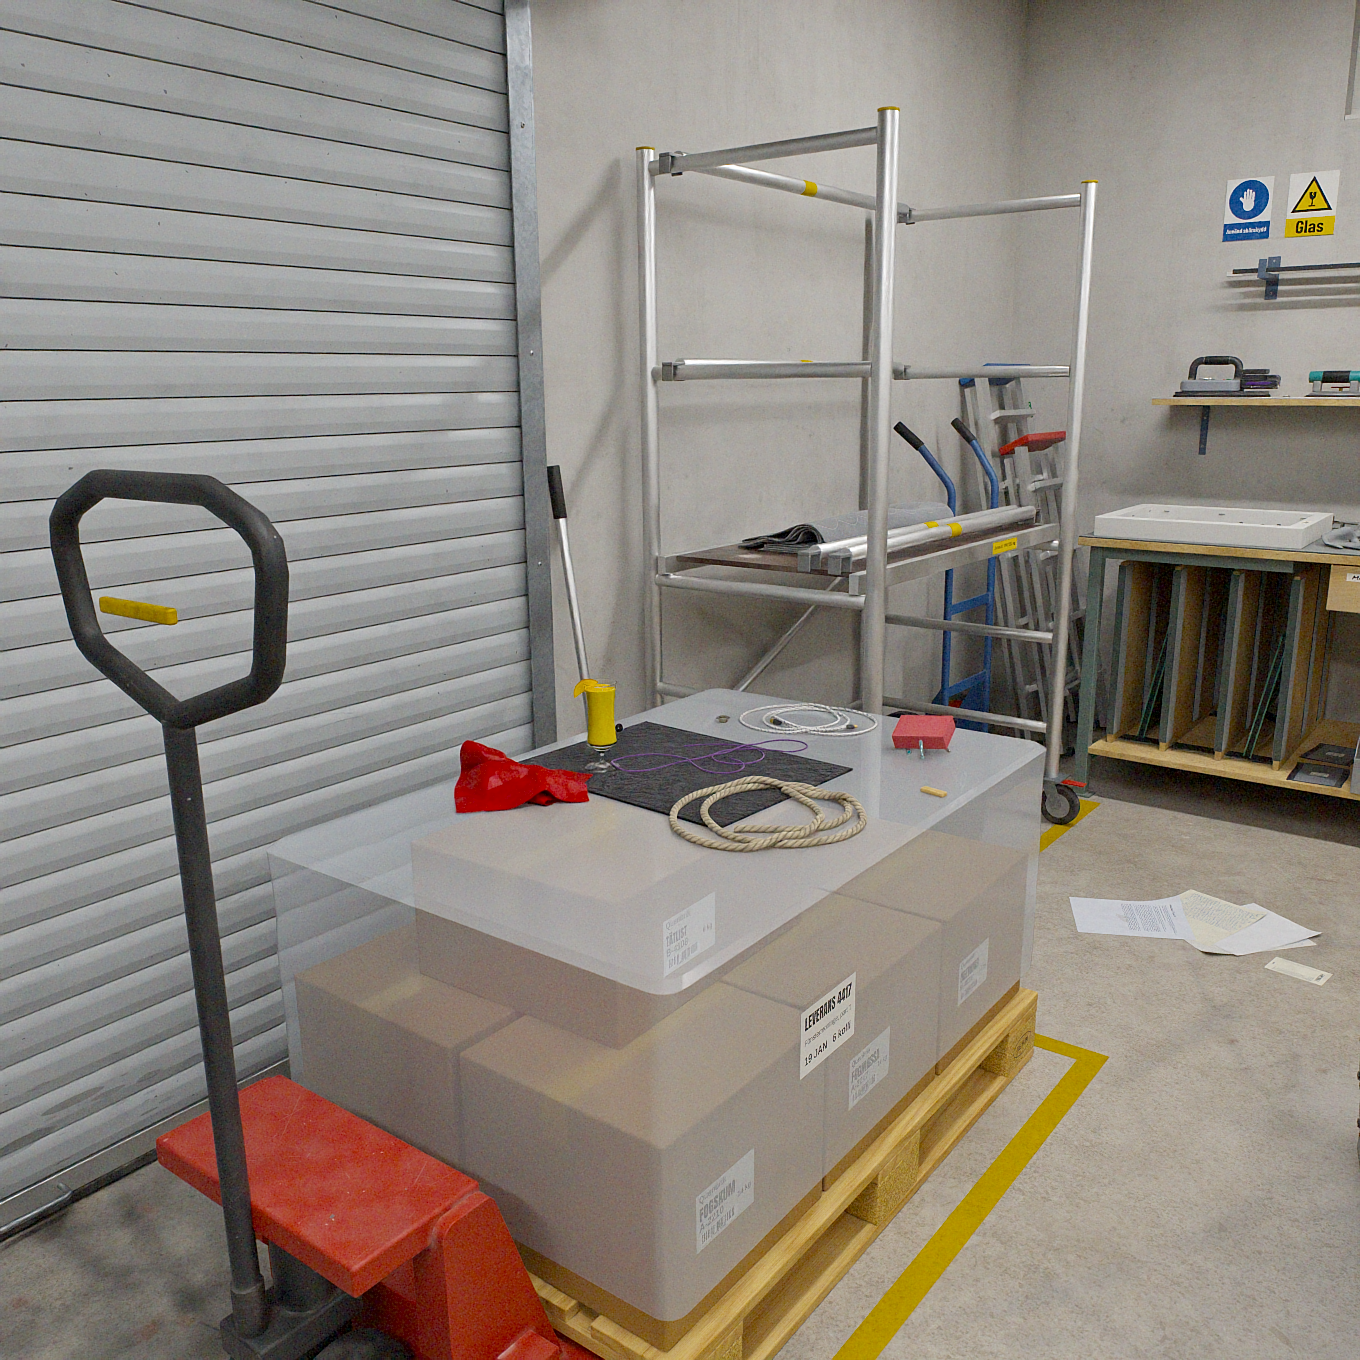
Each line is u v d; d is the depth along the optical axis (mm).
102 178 1815
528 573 2632
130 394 1902
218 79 1940
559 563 2827
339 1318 1493
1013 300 4639
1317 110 3899
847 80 3505
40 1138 1961
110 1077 2036
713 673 3391
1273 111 3976
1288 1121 2209
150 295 1903
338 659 2291
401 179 2247
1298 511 3842
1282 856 3443
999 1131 2195
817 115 3409
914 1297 1795
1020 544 3338
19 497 1790
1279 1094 2294
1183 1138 2165
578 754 2221
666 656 3207
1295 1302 1772
